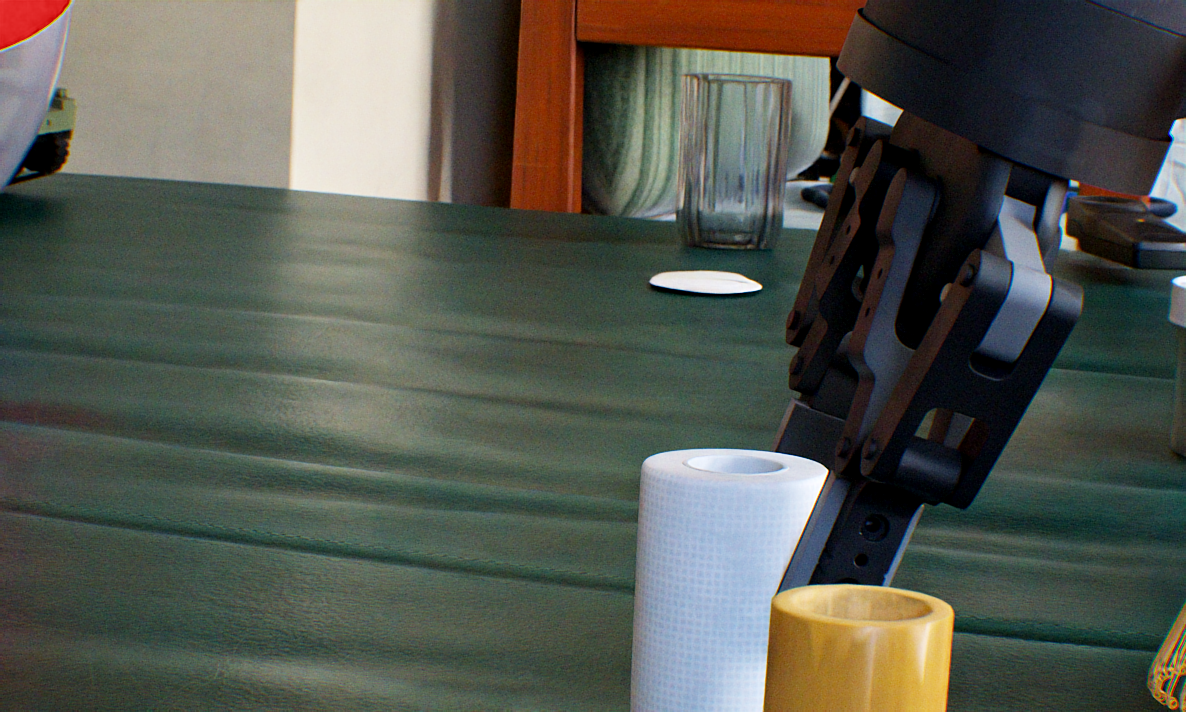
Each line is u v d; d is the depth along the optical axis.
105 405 1.171
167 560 0.909
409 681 0.792
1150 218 1.744
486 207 1.976
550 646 0.833
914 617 0.476
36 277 1.527
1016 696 0.796
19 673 0.775
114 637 0.824
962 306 0.624
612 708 0.769
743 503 0.683
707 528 0.685
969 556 0.969
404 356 1.334
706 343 1.426
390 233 1.799
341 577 0.900
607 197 2.337
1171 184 2.742
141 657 0.800
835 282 0.706
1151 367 1.413
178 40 2.144
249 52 2.128
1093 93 0.643
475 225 1.871
